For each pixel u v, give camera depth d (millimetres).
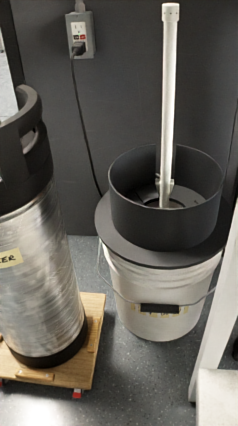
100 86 889
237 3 716
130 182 837
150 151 808
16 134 431
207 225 688
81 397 819
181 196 830
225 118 909
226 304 492
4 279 561
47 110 951
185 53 807
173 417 771
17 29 807
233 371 634
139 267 711
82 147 1021
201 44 788
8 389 837
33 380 779
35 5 765
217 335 554
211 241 710
